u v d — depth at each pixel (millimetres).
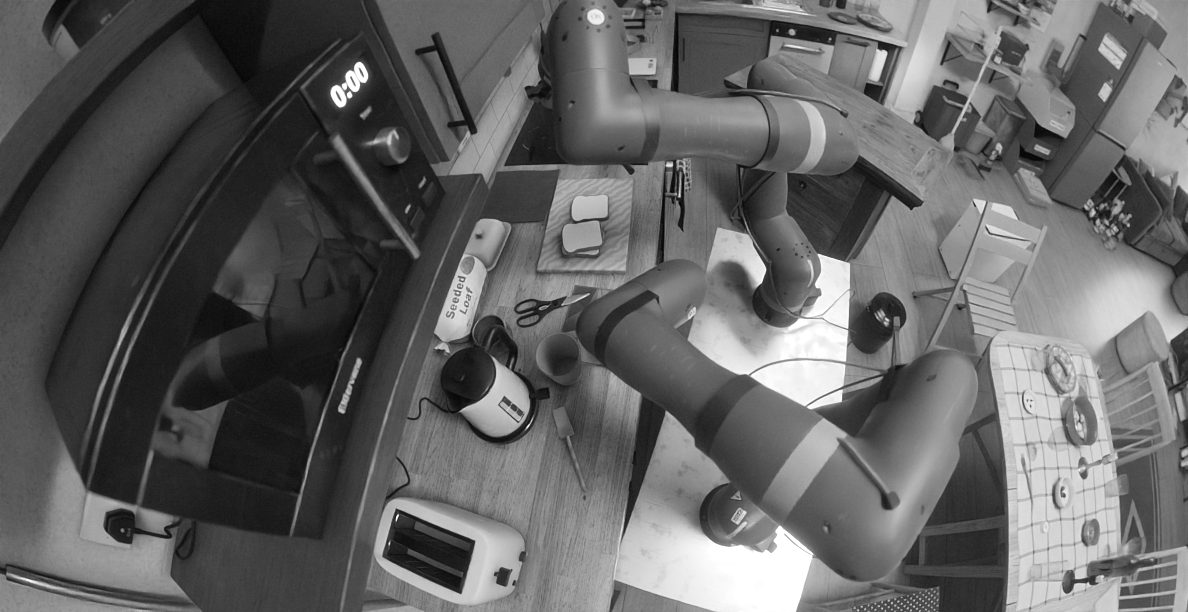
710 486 910
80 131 176
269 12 318
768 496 363
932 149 1230
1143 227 1405
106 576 200
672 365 490
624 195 1195
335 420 350
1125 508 890
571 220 1172
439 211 529
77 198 196
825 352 1023
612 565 749
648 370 506
